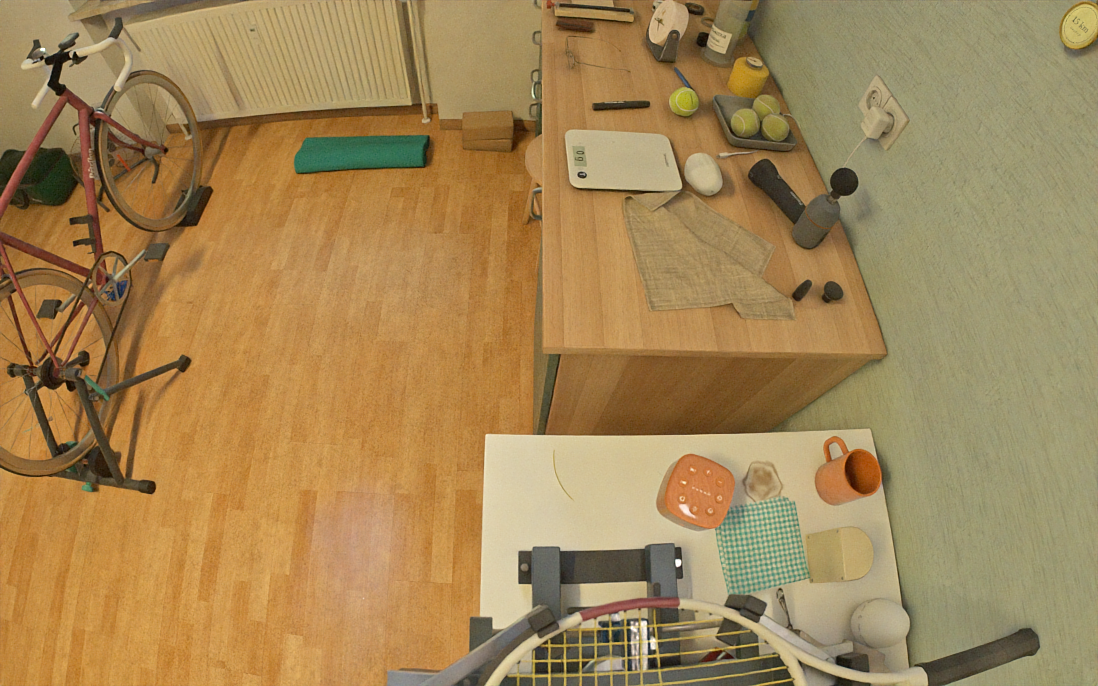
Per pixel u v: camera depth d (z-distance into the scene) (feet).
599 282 2.633
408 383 5.307
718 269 2.692
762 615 1.348
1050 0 1.273
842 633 2.119
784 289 2.693
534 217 3.571
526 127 7.219
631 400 3.244
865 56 2.591
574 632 1.768
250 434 4.912
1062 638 1.247
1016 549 1.565
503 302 5.838
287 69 6.081
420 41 6.242
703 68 3.729
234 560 4.288
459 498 4.776
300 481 4.730
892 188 2.506
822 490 2.420
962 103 1.881
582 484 2.461
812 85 3.259
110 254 4.551
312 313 5.641
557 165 3.033
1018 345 1.665
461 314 5.735
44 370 3.669
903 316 2.462
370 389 5.248
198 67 5.797
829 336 2.565
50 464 3.755
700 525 2.194
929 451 2.202
